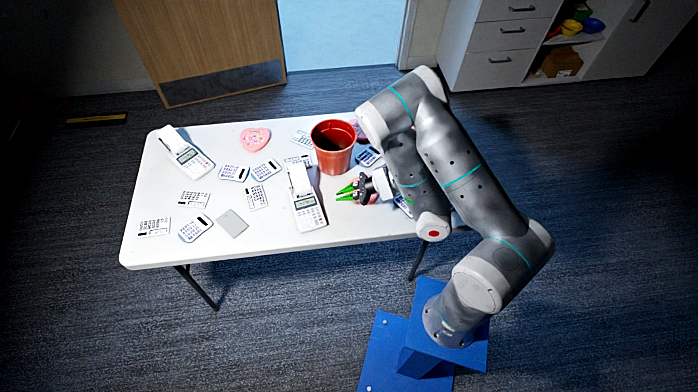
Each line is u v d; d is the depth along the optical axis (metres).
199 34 2.262
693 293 1.856
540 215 2.119
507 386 1.612
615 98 2.702
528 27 2.250
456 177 0.722
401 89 0.735
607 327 1.759
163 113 2.594
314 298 1.835
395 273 1.912
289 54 2.997
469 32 2.249
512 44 2.338
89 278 1.891
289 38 3.127
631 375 1.639
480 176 0.716
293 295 1.843
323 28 3.216
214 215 1.254
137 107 2.629
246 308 1.805
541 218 2.107
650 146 2.430
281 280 1.888
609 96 2.714
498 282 0.677
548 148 2.417
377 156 1.393
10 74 2.503
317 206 1.247
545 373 1.643
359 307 1.810
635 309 1.809
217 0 2.142
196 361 1.666
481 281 0.681
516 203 2.166
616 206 2.156
